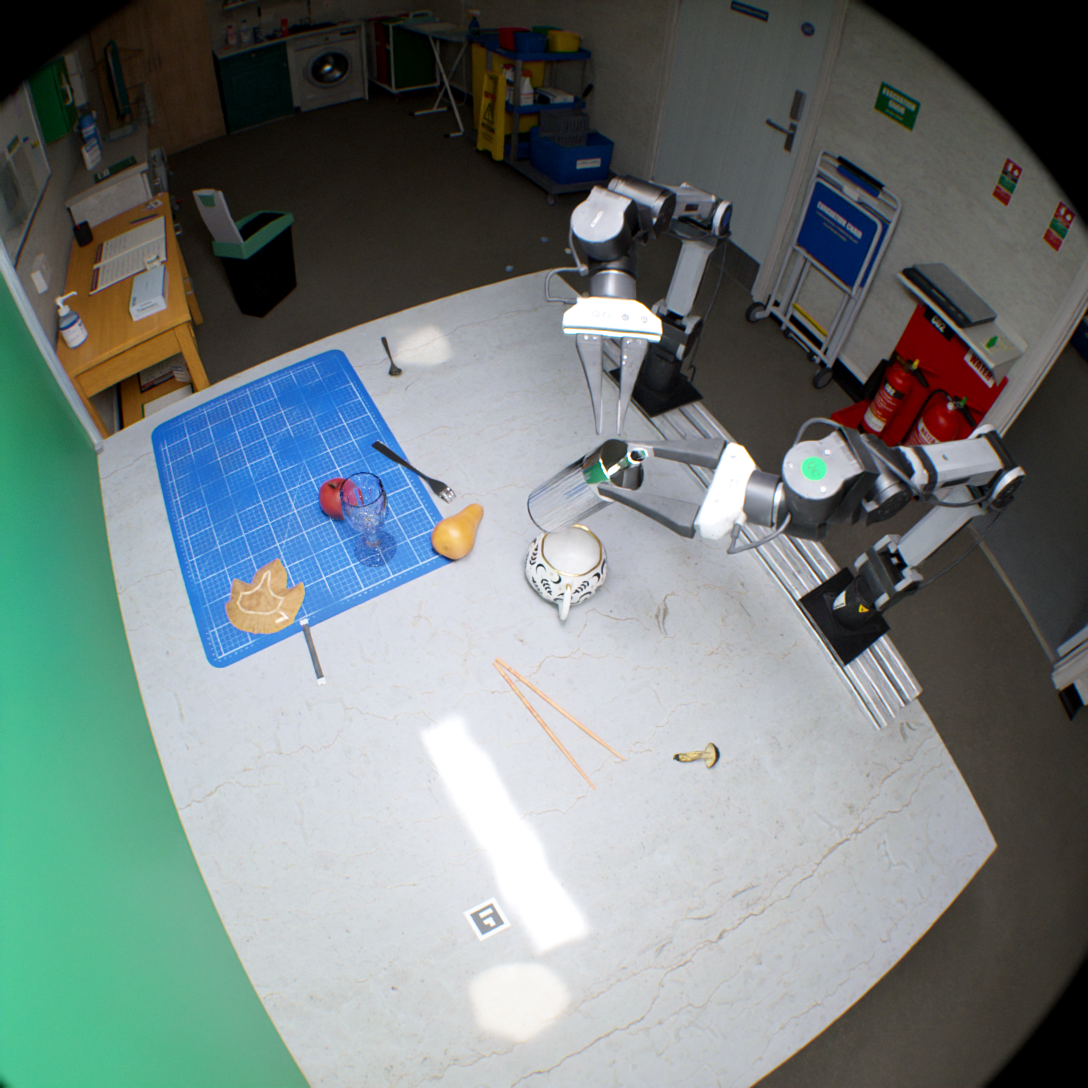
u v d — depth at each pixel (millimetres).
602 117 3031
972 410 1887
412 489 1101
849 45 1384
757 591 1024
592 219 587
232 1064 502
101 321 1548
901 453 530
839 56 1470
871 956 725
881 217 1852
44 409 856
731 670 957
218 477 1112
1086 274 1075
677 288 979
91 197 1902
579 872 812
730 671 956
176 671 932
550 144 2878
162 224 1822
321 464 1125
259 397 1211
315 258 2894
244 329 2612
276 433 1162
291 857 808
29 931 329
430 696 930
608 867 815
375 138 3788
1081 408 2823
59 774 522
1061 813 1577
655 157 2868
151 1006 438
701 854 822
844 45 1405
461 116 4038
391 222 3070
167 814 779
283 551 1037
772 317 2756
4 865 345
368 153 3625
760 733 908
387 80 4266
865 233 1853
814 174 1929
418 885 799
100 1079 285
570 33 2566
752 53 1837
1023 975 1285
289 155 3691
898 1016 1311
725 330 2673
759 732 908
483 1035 697
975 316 1511
